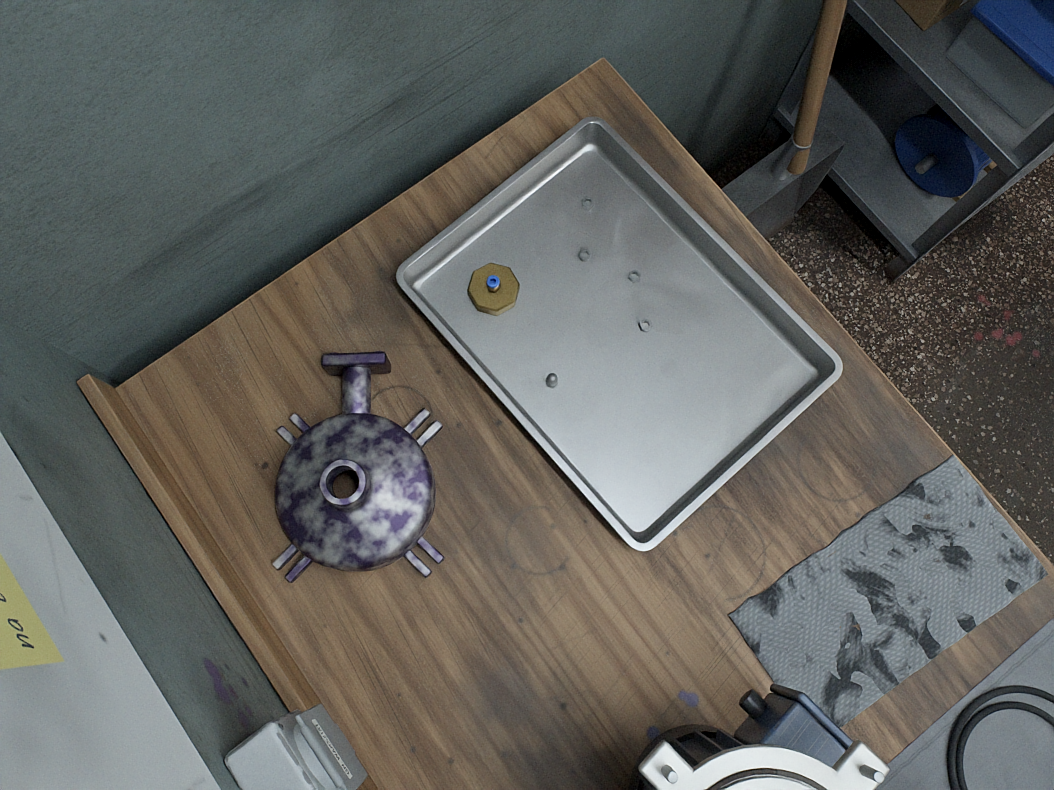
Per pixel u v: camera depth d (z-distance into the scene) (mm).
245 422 931
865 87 1885
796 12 1490
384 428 878
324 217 1038
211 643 744
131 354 1012
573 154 1001
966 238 1950
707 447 921
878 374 943
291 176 924
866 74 1893
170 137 758
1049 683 864
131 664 548
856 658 869
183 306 999
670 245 976
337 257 977
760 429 924
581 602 885
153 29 651
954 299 1915
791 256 1940
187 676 651
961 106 1448
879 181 1831
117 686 512
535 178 984
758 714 734
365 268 973
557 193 992
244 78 756
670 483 911
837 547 898
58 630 493
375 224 986
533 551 897
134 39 647
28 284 796
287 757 606
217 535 902
